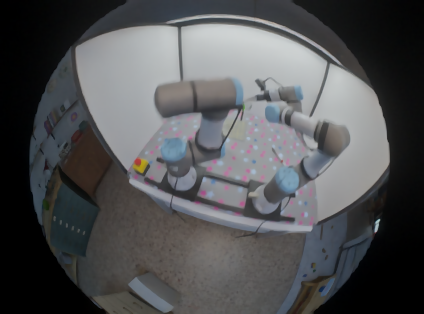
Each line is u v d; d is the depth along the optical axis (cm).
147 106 61.1
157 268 90.1
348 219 95.6
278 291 63.2
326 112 47.2
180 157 38.3
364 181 14.1
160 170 60.8
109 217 117.7
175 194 50.9
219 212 49.7
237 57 59.0
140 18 54.6
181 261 99.6
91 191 119.4
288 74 54.4
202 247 111.2
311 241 98.9
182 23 161.0
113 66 25.8
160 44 42.3
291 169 34.6
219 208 50.4
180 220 128.9
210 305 61.8
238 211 47.6
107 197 134.9
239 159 65.8
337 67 18.8
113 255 85.7
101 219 112.6
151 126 71.7
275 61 51.1
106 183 148.3
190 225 126.1
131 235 110.0
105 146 38.6
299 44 30.0
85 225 84.4
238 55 57.5
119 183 150.9
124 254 91.8
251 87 75.0
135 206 133.7
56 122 41.7
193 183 52.8
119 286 55.1
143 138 67.4
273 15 48.1
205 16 26.7
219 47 55.6
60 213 40.4
